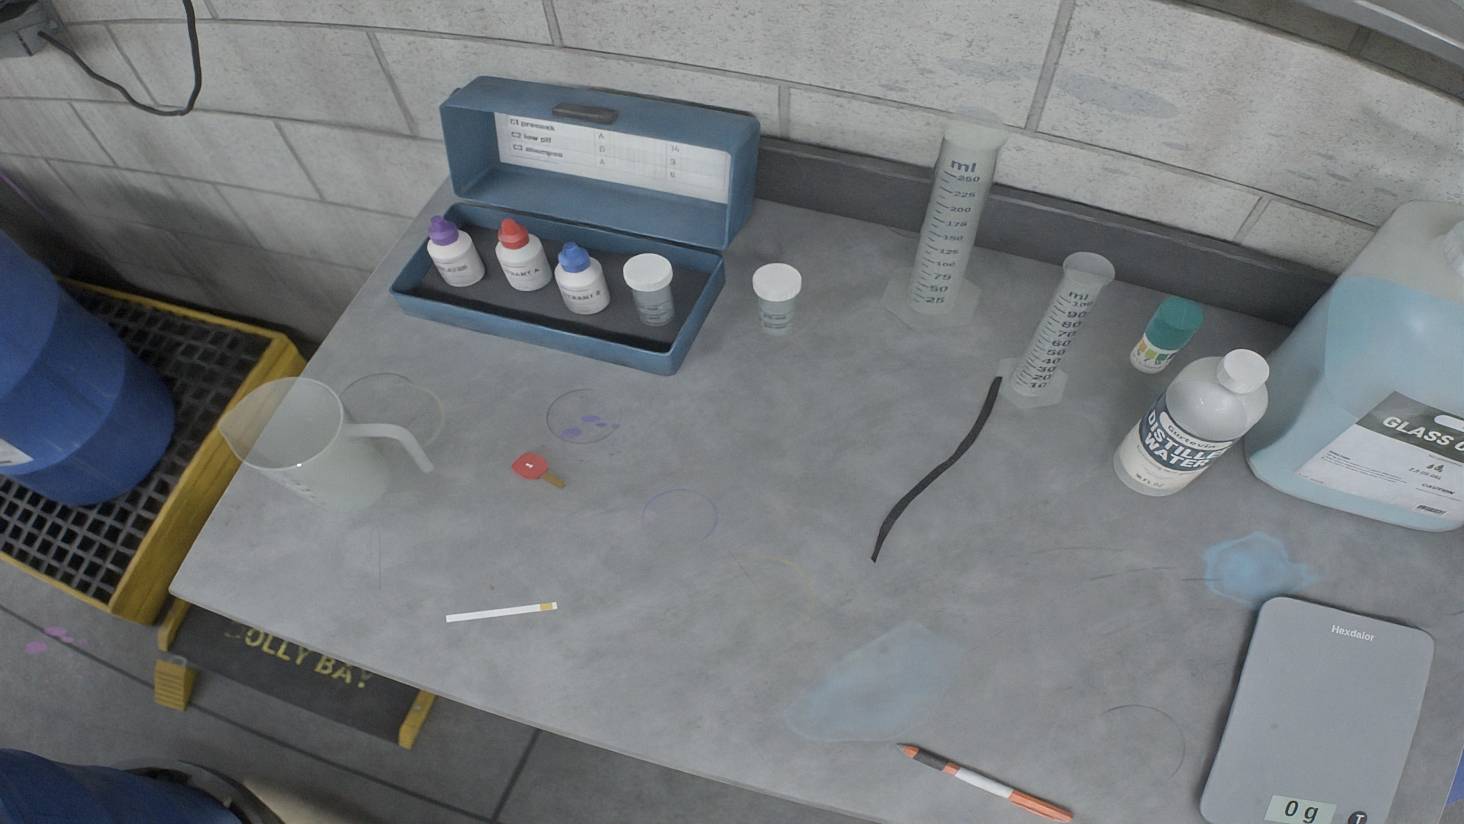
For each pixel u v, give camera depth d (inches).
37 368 50.40
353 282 62.05
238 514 32.48
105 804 41.64
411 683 29.79
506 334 34.89
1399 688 27.63
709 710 29.17
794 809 59.17
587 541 31.78
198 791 55.57
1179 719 28.42
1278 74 25.91
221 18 37.56
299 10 36.09
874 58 31.34
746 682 29.54
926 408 33.65
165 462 65.27
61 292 53.55
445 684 29.68
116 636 64.99
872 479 32.51
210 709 62.53
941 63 30.63
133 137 50.53
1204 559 30.82
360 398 34.45
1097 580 30.65
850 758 28.36
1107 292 35.68
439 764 60.88
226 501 32.72
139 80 44.13
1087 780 27.70
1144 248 33.46
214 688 63.25
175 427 67.18
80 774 43.21
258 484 32.99
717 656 29.95
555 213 35.60
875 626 30.24
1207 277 33.75
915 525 31.73
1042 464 32.57
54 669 63.66
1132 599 30.31
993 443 32.98
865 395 33.93
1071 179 34.14
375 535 32.03
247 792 56.80
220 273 67.42
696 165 34.66
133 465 62.36
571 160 36.11
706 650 30.04
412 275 35.51
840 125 35.24
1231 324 34.94
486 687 29.62
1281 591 30.17
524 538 31.88
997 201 33.69
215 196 55.38
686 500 32.35
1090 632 29.88
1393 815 26.16
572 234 36.09
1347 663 28.19
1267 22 24.12
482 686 29.64
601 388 34.34
